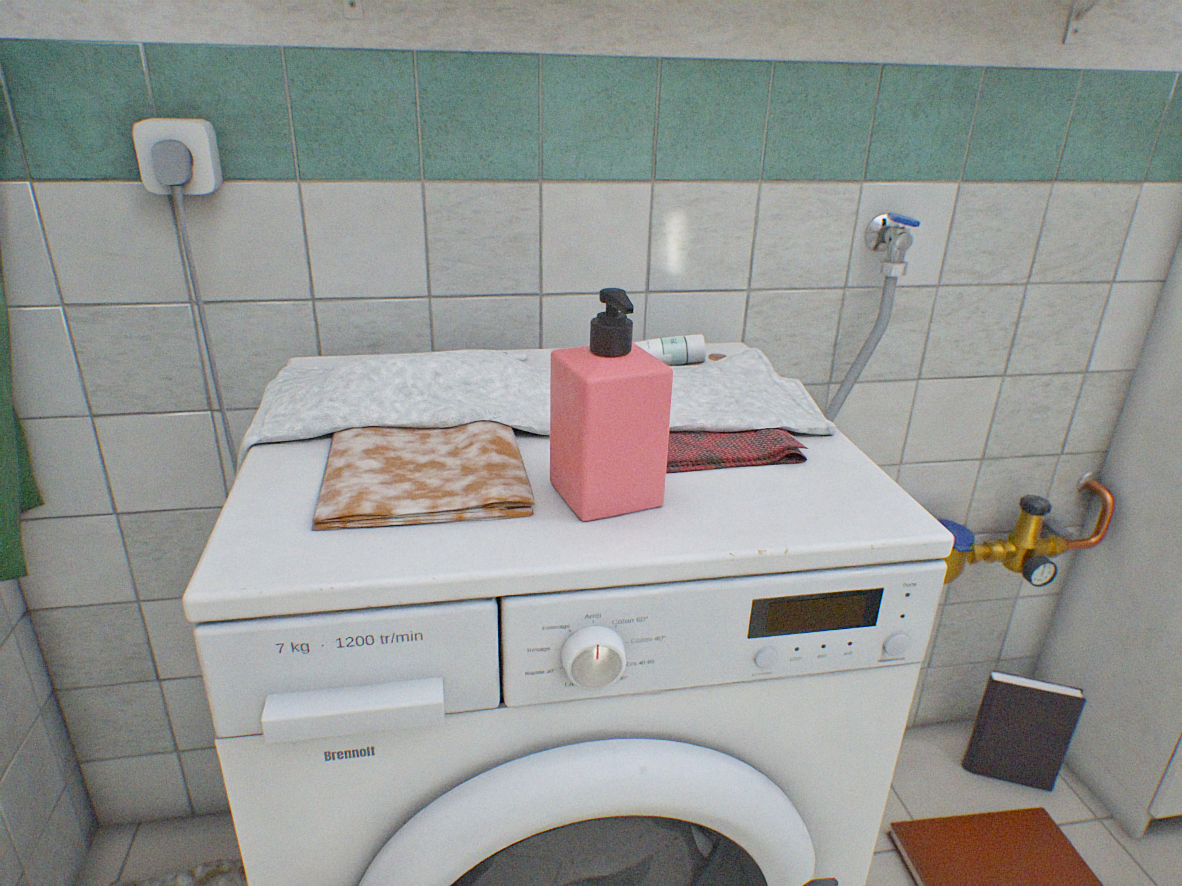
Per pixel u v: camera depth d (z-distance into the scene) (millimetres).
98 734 1290
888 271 1130
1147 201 1218
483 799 660
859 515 691
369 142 994
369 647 606
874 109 1089
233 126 961
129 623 1216
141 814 1373
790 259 1157
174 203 985
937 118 1107
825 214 1137
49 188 954
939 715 1626
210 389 1088
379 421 793
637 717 693
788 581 652
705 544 643
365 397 810
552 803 655
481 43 976
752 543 646
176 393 1082
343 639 599
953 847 1344
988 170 1152
